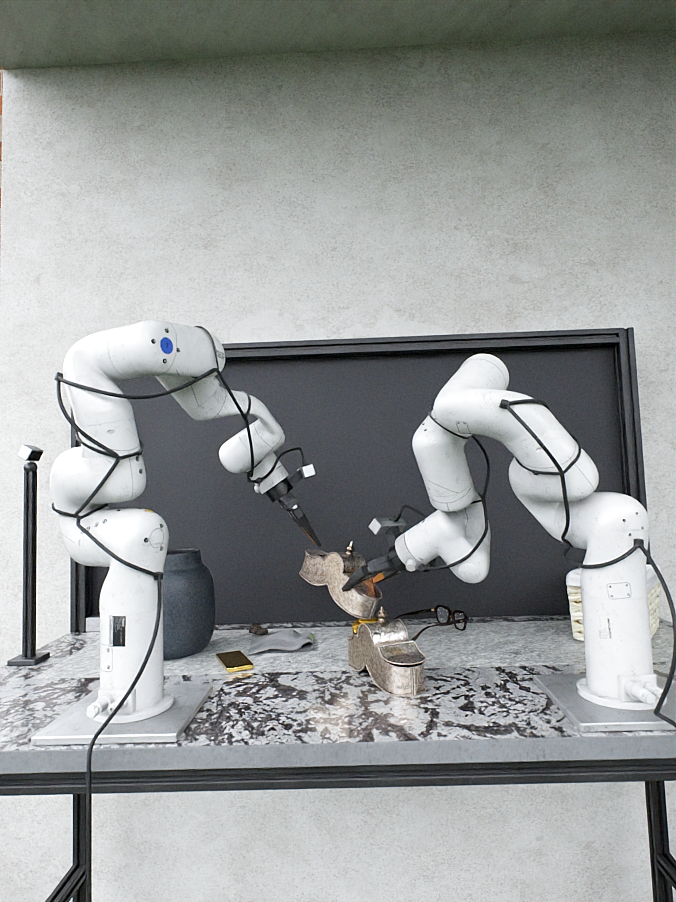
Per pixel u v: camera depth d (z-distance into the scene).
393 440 1.515
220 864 1.555
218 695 0.965
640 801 1.529
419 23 1.636
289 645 1.232
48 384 1.676
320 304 1.664
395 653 0.974
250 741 0.782
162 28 1.623
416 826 1.544
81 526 0.878
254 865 1.552
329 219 1.683
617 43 1.692
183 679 1.056
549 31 1.681
